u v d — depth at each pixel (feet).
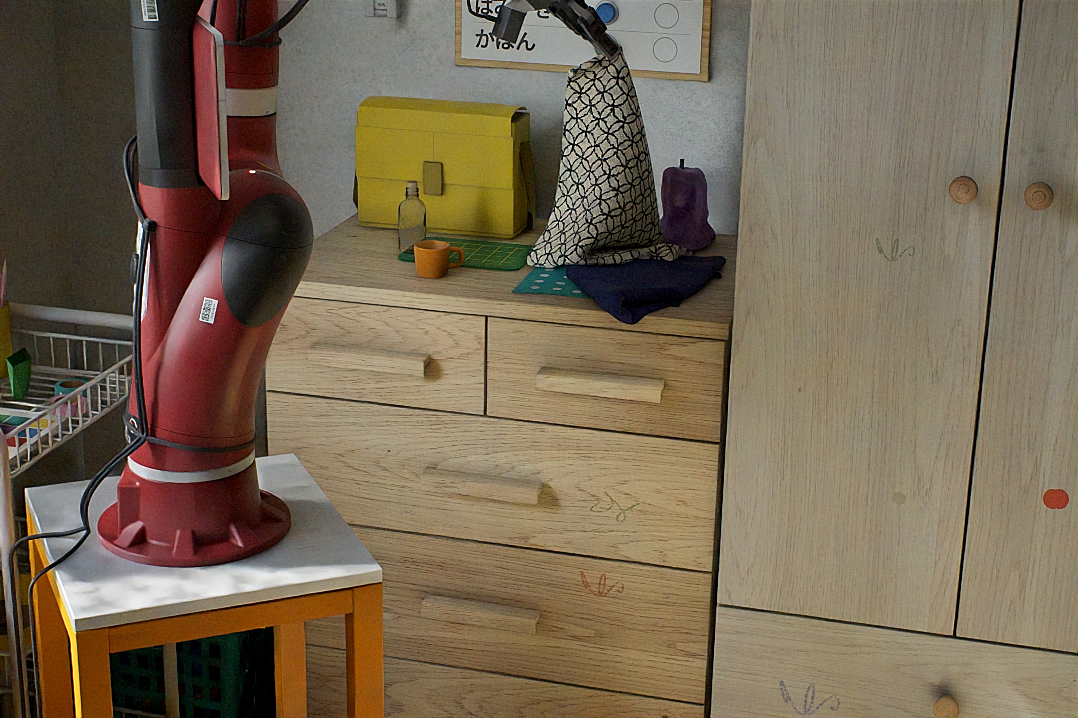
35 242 9.725
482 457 8.001
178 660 9.228
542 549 8.092
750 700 7.922
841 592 7.645
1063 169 6.853
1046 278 6.999
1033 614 7.445
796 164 7.122
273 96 6.634
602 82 8.055
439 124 8.573
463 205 8.689
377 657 6.294
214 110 5.632
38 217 9.728
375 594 6.212
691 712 8.121
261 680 9.543
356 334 7.977
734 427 7.541
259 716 9.611
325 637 8.522
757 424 7.509
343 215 9.570
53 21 9.667
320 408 8.143
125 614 5.867
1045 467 7.236
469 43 9.028
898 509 7.460
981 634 7.534
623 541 7.944
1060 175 6.863
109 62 9.657
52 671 6.955
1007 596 7.451
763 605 7.761
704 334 7.527
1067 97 6.767
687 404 7.660
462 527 8.139
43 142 9.697
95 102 9.754
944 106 6.899
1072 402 7.124
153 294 6.058
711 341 7.543
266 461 7.091
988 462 7.293
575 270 7.983
